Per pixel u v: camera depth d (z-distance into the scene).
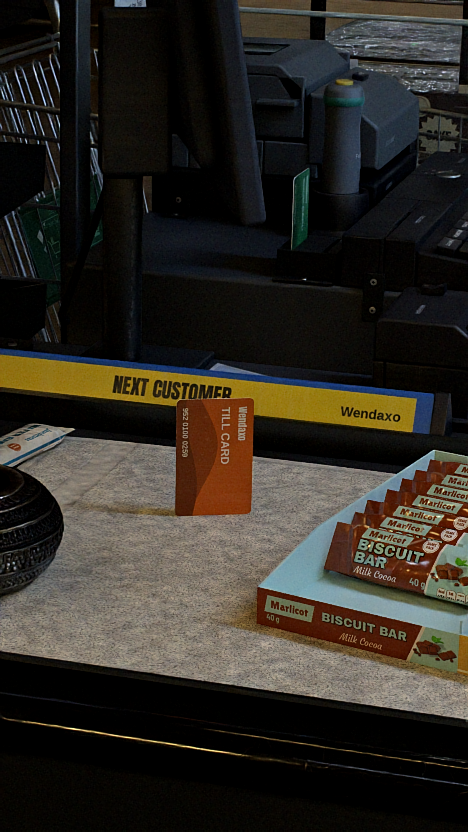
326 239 1.841
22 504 1.286
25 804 1.127
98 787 1.110
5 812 1.132
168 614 1.277
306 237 1.850
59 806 1.121
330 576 1.337
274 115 1.993
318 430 1.579
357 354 1.794
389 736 1.109
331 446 1.580
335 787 1.059
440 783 1.045
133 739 1.087
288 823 1.083
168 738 1.083
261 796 1.083
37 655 1.216
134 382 1.638
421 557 1.299
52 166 3.117
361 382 1.772
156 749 1.084
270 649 1.231
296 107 1.984
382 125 1.983
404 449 1.564
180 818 1.101
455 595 1.284
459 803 1.042
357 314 1.784
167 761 1.083
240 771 1.072
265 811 1.085
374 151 1.974
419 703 1.165
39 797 1.123
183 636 1.246
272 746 1.071
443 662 1.207
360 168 1.946
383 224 1.813
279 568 1.278
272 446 1.594
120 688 1.147
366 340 1.788
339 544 1.336
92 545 1.385
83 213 2.112
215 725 1.086
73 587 1.315
